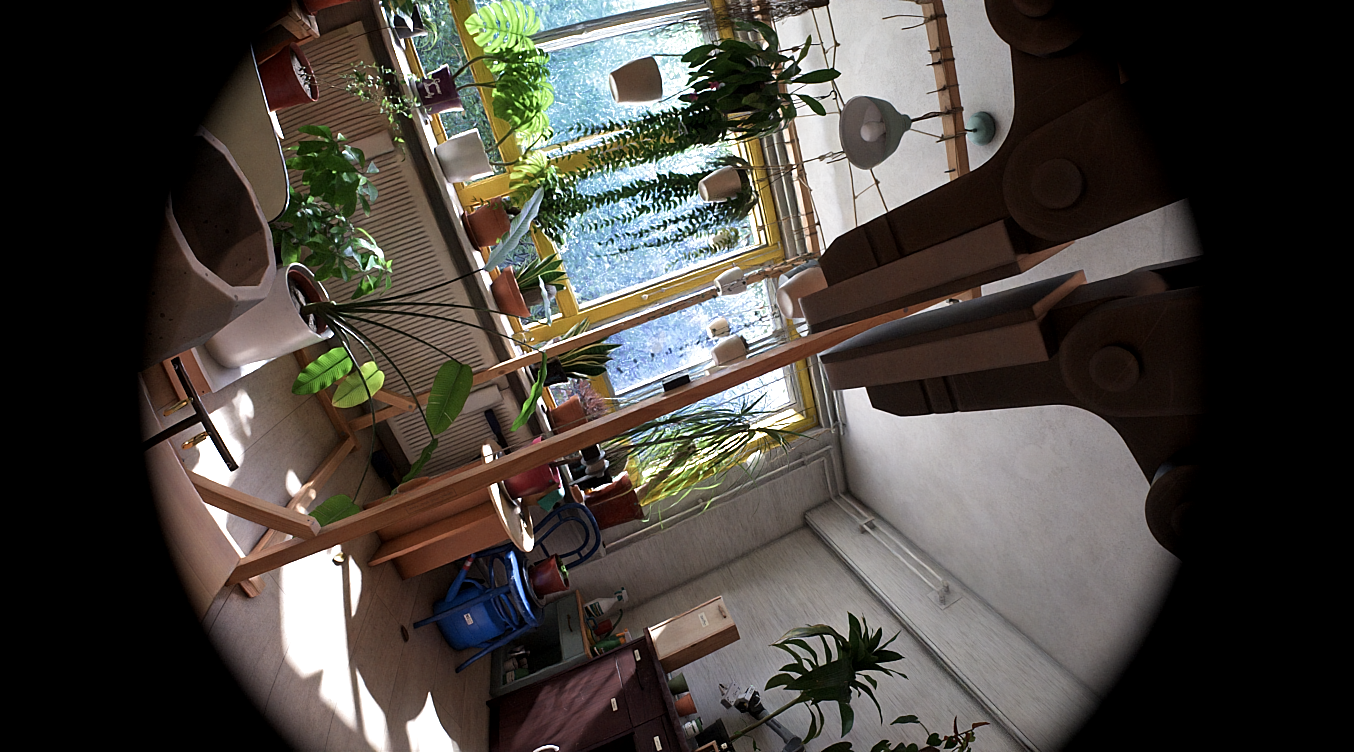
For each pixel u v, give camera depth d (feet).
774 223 8.526
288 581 4.123
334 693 4.011
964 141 4.286
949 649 6.667
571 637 8.072
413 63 6.244
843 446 10.154
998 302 0.204
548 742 6.241
